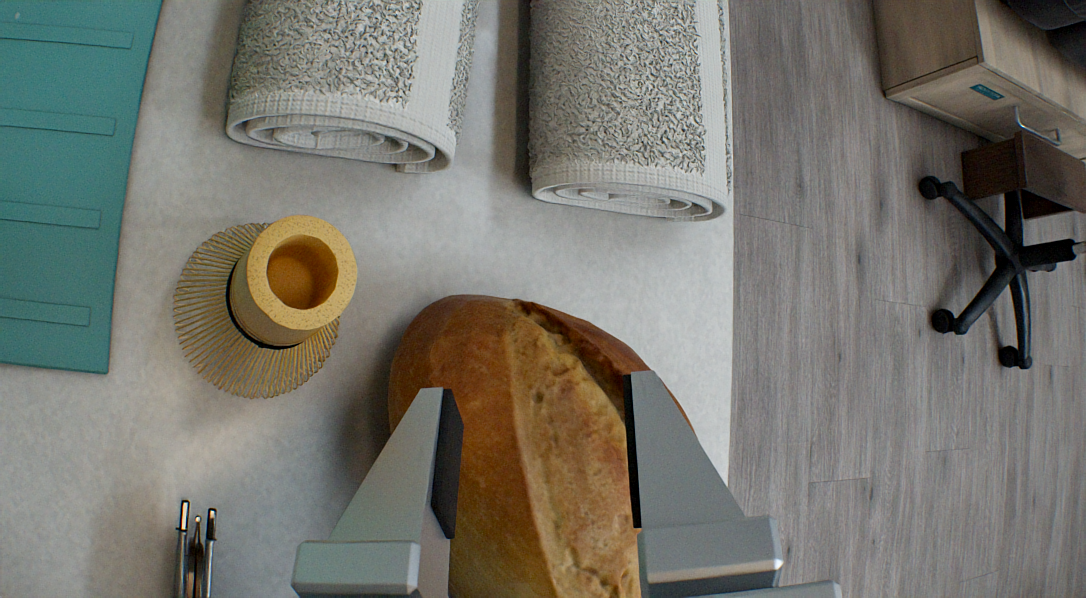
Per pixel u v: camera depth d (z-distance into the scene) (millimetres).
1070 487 2021
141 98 246
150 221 248
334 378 273
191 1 259
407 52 248
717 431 342
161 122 252
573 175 282
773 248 1537
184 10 258
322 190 277
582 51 288
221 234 260
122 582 230
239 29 267
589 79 286
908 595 1644
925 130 1808
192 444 248
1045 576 1936
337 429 272
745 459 1460
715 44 315
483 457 223
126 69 244
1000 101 1677
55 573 219
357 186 283
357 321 279
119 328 240
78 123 234
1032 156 1684
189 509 245
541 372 236
